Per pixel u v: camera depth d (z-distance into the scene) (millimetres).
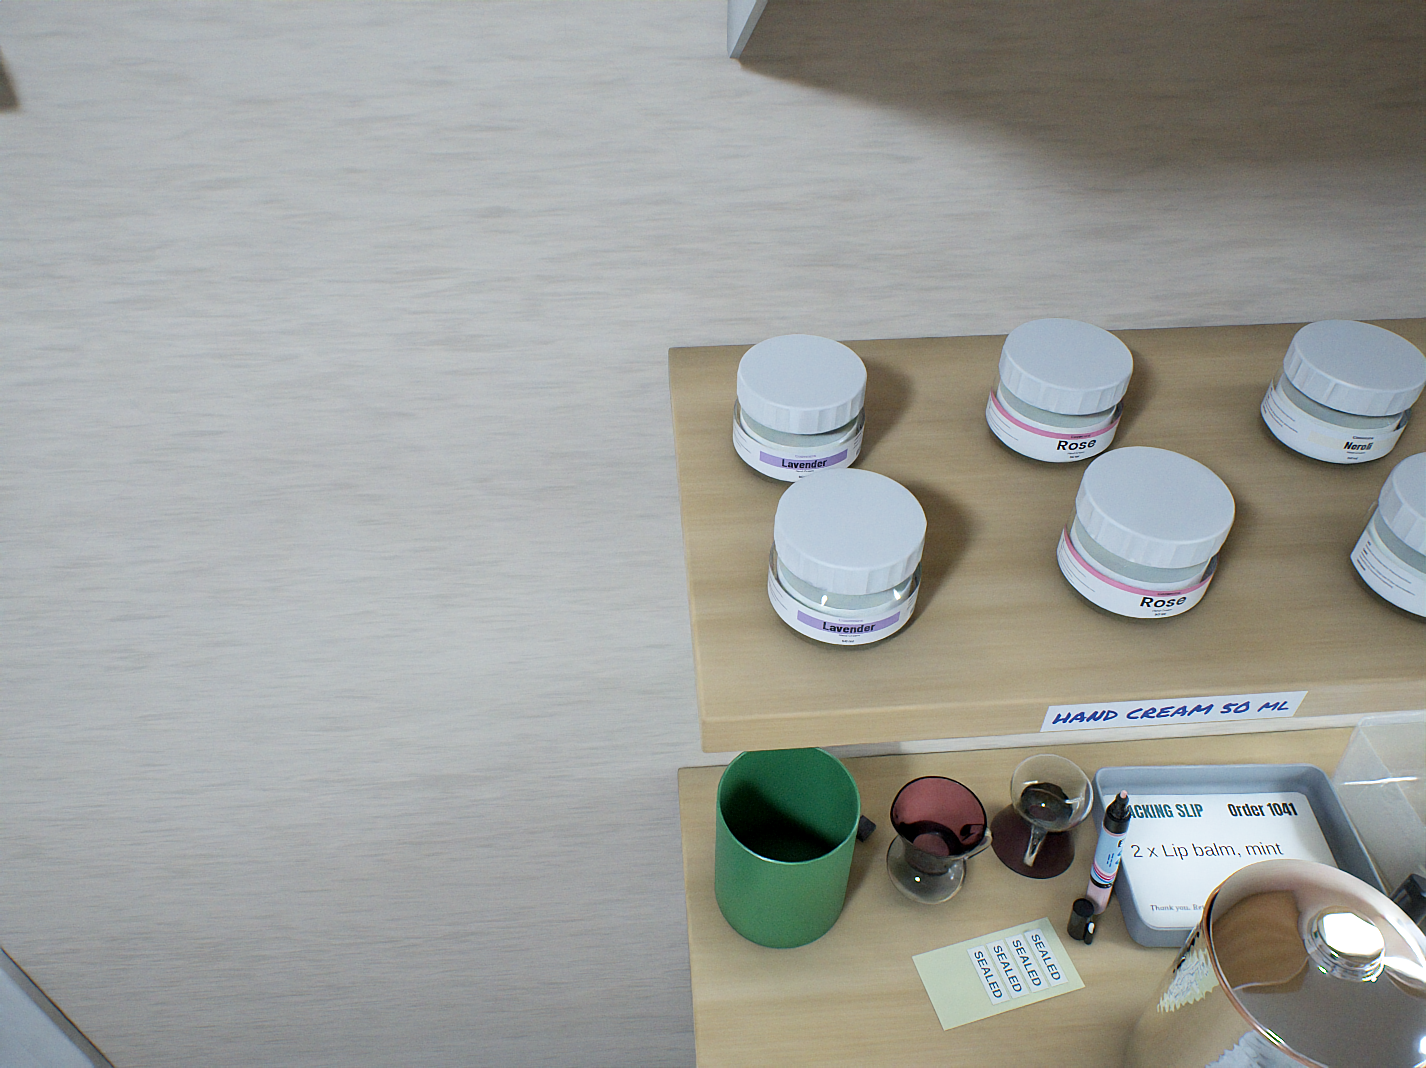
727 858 696
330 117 482
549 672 754
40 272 522
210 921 950
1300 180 539
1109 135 515
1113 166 526
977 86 494
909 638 434
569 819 882
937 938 744
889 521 413
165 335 551
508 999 1099
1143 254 561
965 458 512
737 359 568
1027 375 482
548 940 1020
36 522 628
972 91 496
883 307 571
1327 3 481
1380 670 424
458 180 506
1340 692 423
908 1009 710
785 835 796
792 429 471
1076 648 431
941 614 443
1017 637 435
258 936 974
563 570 687
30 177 490
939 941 742
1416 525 421
